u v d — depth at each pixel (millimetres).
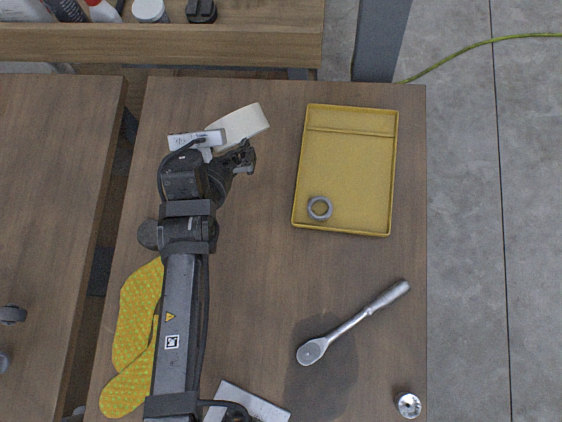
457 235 1800
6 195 1054
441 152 1906
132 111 1810
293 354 900
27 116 1112
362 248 951
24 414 908
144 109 1090
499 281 1736
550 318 1681
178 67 1354
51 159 1072
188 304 563
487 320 1698
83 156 1067
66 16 1084
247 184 1013
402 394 836
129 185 1035
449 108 1961
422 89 1046
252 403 871
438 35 2071
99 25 1051
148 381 900
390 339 894
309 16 1130
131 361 914
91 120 1094
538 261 1745
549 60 1990
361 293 924
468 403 1621
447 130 1932
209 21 1132
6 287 989
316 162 1012
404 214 964
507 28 2053
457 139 1917
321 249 957
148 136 1068
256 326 922
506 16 2072
